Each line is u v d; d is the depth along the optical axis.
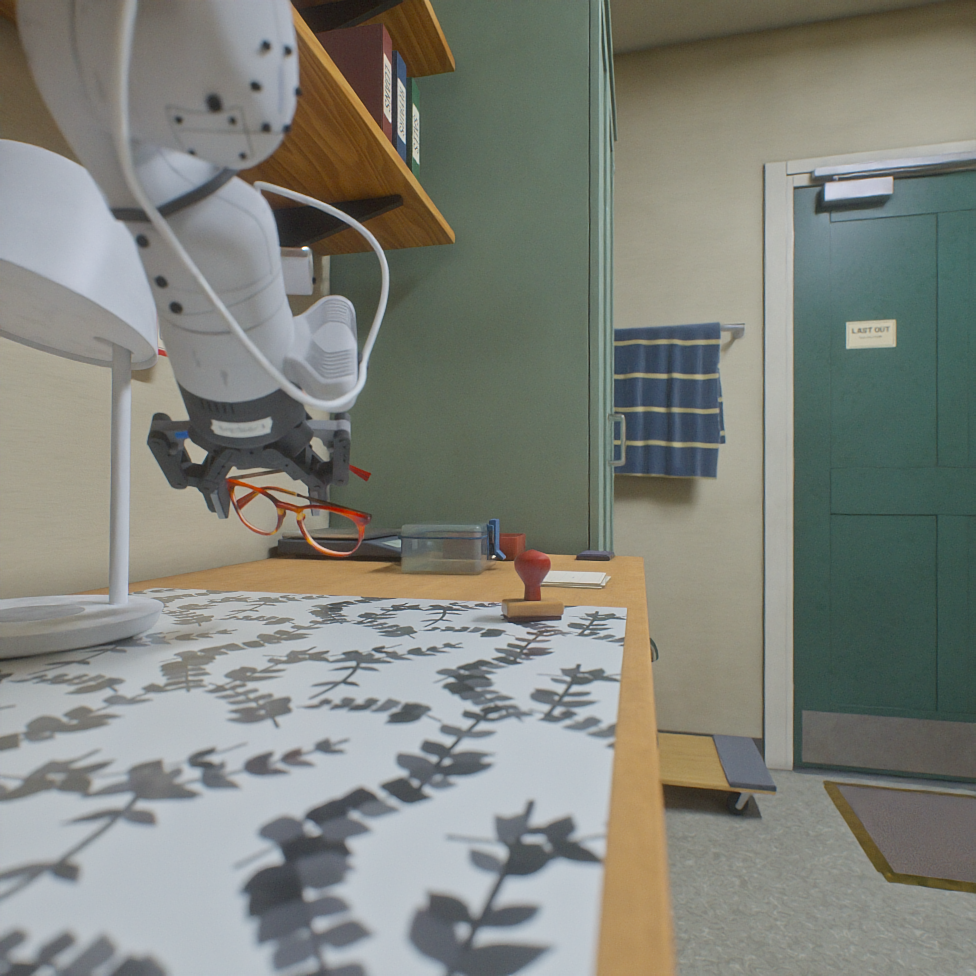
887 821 1.872
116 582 0.543
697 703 2.313
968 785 2.106
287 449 0.459
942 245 2.132
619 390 2.292
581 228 1.194
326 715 0.320
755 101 2.269
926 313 2.147
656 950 0.158
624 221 2.377
